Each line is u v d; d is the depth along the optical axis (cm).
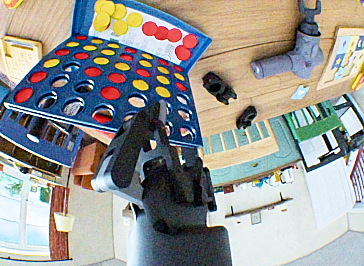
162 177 8.0
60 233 102.2
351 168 110.2
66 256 86.8
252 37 19.5
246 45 21.3
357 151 95.2
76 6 9.6
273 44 20.0
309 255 63.7
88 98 10.7
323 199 90.7
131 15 14.9
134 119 7.9
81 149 187.7
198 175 12.1
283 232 108.0
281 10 12.8
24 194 85.2
